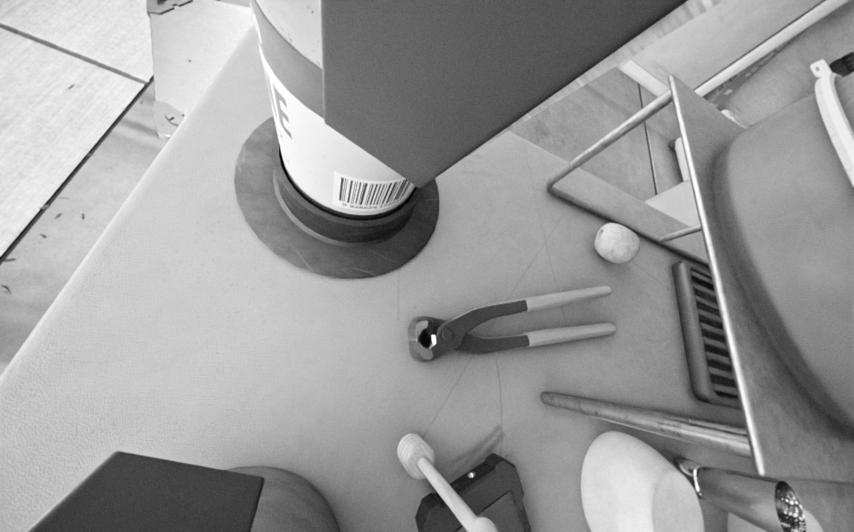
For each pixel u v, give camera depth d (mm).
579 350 287
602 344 302
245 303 184
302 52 89
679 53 2128
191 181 192
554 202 339
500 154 326
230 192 200
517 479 205
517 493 202
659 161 2104
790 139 144
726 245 158
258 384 174
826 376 130
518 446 230
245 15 683
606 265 344
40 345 144
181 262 177
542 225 319
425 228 251
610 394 286
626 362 309
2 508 125
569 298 275
